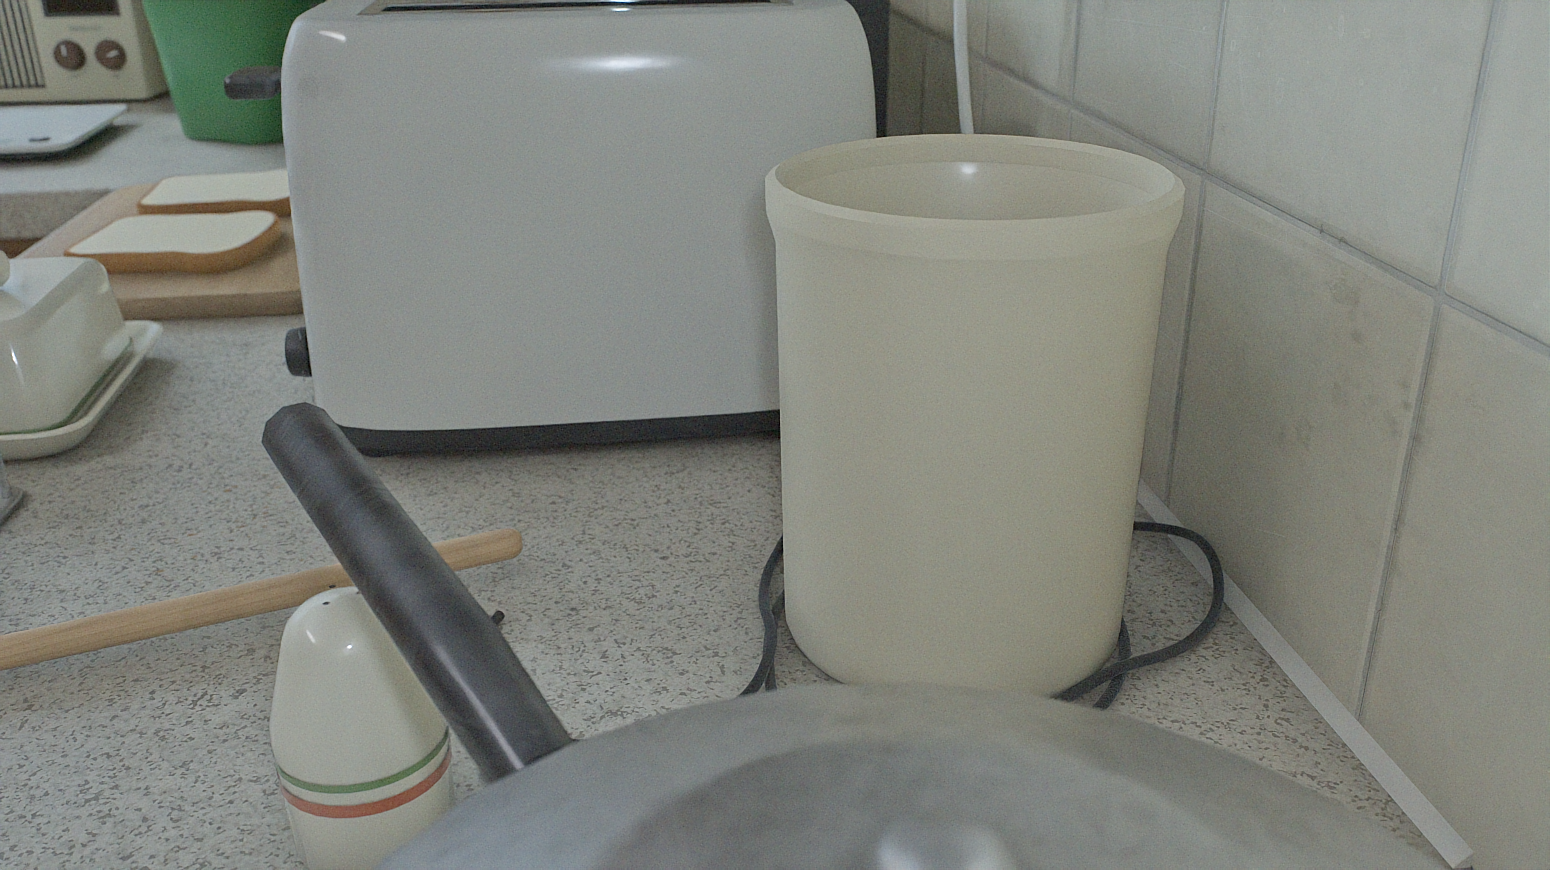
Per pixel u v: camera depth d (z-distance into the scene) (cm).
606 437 60.7
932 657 41.2
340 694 33.6
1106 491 40.2
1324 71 40.5
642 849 17.6
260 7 123.3
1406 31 36.3
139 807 38.6
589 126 55.3
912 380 37.7
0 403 60.6
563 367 59.1
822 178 44.5
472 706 26.3
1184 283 51.4
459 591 29.0
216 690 44.0
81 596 49.8
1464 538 35.1
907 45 95.4
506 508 56.1
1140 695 43.1
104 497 57.5
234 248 83.5
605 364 59.3
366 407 59.4
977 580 39.9
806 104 56.5
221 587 50.2
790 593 45.0
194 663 45.5
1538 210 31.5
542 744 25.4
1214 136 48.1
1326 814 20.6
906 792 18.5
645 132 55.7
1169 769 20.3
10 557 52.6
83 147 129.1
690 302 58.7
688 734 22.0
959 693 24.0
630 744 22.2
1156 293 39.3
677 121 55.7
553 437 60.3
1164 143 52.4
